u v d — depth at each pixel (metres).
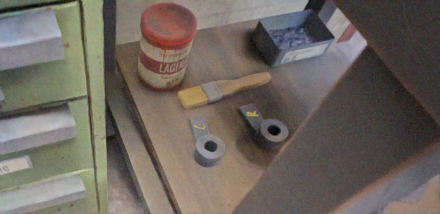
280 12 0.953
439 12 0.102
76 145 0.476
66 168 0.519
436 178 0.620
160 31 0.575
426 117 0.117
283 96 0.685
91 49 0.341
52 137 0.391
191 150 0.616
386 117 0.131
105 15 0.605
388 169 0.136
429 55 0.108
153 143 0.618
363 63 0.134
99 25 0.320
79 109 0.413
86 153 0.501
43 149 0.460
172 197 0.586
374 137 0.138
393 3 0.114
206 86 0.660
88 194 0.619
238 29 0.764
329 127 0.159
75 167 0.525
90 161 0.524
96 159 0.524
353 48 1.150
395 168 0.133
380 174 0.140
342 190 0.161
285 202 0.206
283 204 0.208
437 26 0.104
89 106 0.424
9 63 0.287
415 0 0.108
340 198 0.164
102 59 0.357
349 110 0.146
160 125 0.636
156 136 0.625
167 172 0.593
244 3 0.885
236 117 0.655
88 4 0.298
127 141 0.643
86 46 0.337
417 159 0.125
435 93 0.109
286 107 0.673
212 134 0.634
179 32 0.576
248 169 0.605
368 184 0.147
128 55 0.710
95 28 0.322
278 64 0.714
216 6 0.866
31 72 0.343
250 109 0.655
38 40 0.277
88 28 0.319
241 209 0.261
